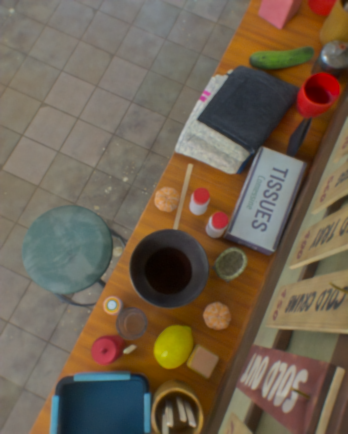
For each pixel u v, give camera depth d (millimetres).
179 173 1058
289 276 815
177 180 1053
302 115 1071
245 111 1029
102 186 2019
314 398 377
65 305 1876
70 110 2122
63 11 2268
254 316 871
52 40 2224
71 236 1344
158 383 932
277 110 1044
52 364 1814
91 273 1316
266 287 886
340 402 365
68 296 1887
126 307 973
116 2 2283
